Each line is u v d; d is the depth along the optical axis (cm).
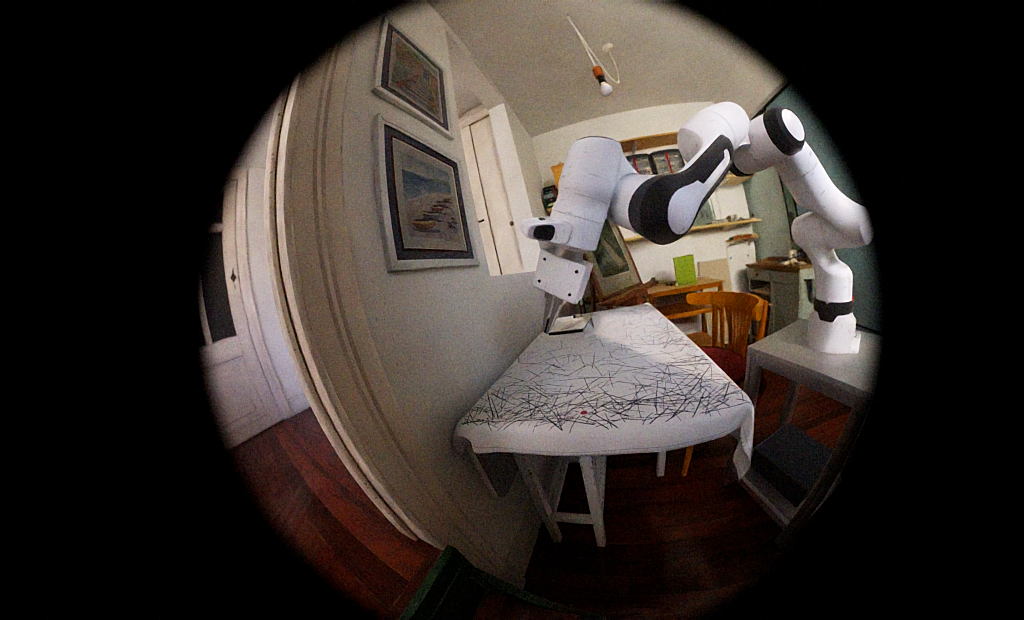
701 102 133.7
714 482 65.1
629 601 33.6
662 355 48.2
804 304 90.0
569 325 96.2
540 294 132.5
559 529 63.5
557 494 67.2
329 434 24.7
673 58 86.2
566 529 67.9
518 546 53.8
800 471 33.6
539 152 199.4
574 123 179.9
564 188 28.5
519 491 67.6
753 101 82.5
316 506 33.8
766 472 45.0
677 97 133.1
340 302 25.5
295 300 19.4
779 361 39.1
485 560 38.0
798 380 33.0
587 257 117.5
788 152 19.6
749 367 50.7
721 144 20.8
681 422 26.7
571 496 84.6
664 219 23.1
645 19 56.5
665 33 64.5
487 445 37.7
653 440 27.8
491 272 172.1
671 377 38.2
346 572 18.5
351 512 35.1
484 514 47.4
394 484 27.4
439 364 47.8
